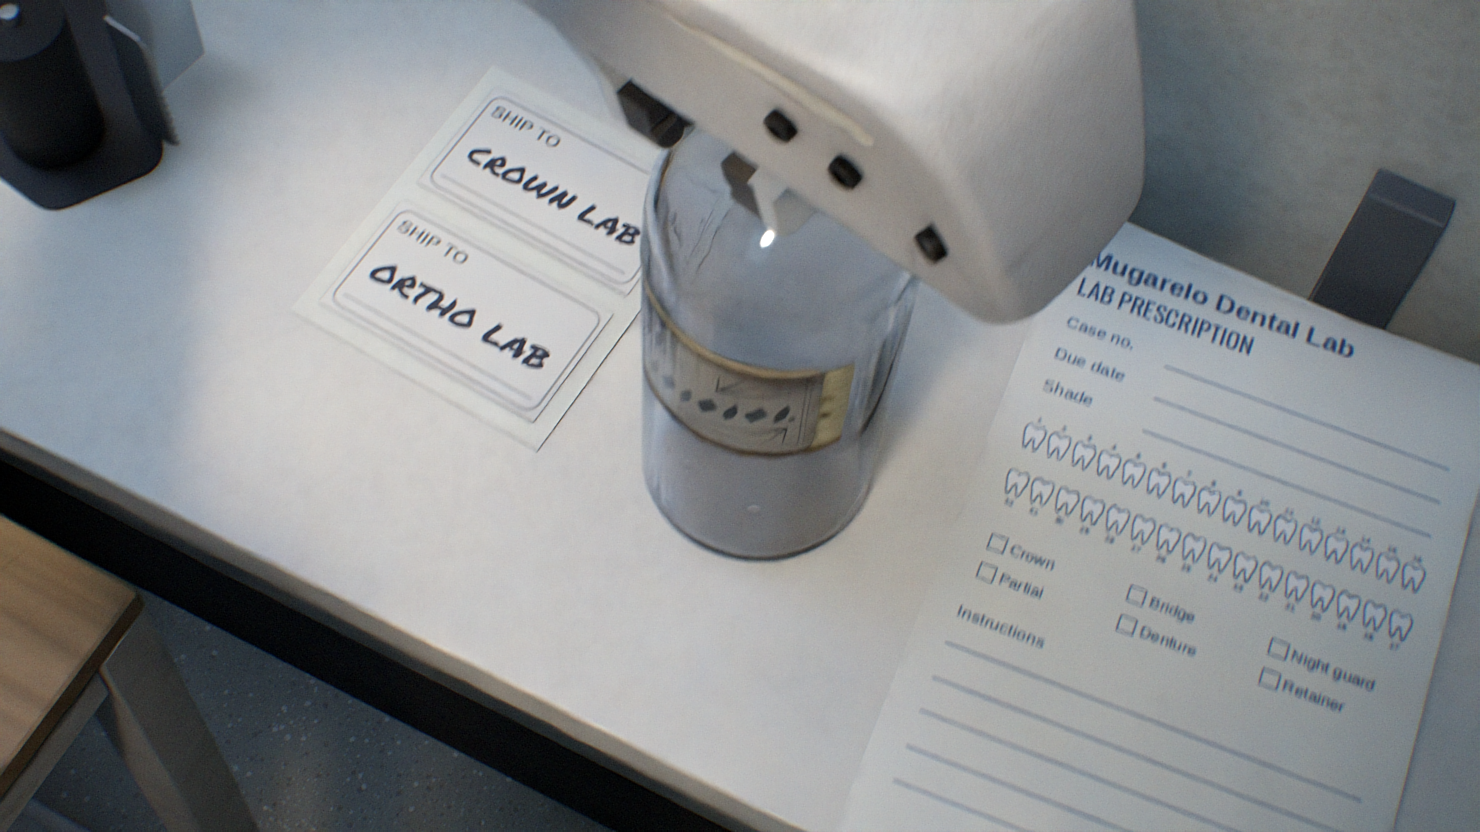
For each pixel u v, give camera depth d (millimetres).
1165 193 689
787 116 368
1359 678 604
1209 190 678
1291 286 698
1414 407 648
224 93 695
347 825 1571
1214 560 620
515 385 646
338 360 649
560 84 703
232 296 658
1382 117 615
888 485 638
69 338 648
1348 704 600
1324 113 624
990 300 358
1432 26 577
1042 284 361
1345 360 655
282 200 676
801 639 613
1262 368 652
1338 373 652
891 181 356
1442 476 637
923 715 593
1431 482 636
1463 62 583
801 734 599
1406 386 651
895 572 625
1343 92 614
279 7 712
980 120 326
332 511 625
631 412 646
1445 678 617
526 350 652
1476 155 609
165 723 919
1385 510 631
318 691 1619
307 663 1620
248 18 710
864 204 372
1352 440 641
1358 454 639
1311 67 612
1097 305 659
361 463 633
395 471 632
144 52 635
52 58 632
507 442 639
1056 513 624
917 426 648
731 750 596
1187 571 617
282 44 705
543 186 681
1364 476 636
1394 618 614
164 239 667
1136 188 369
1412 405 648
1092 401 643
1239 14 608
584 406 646
